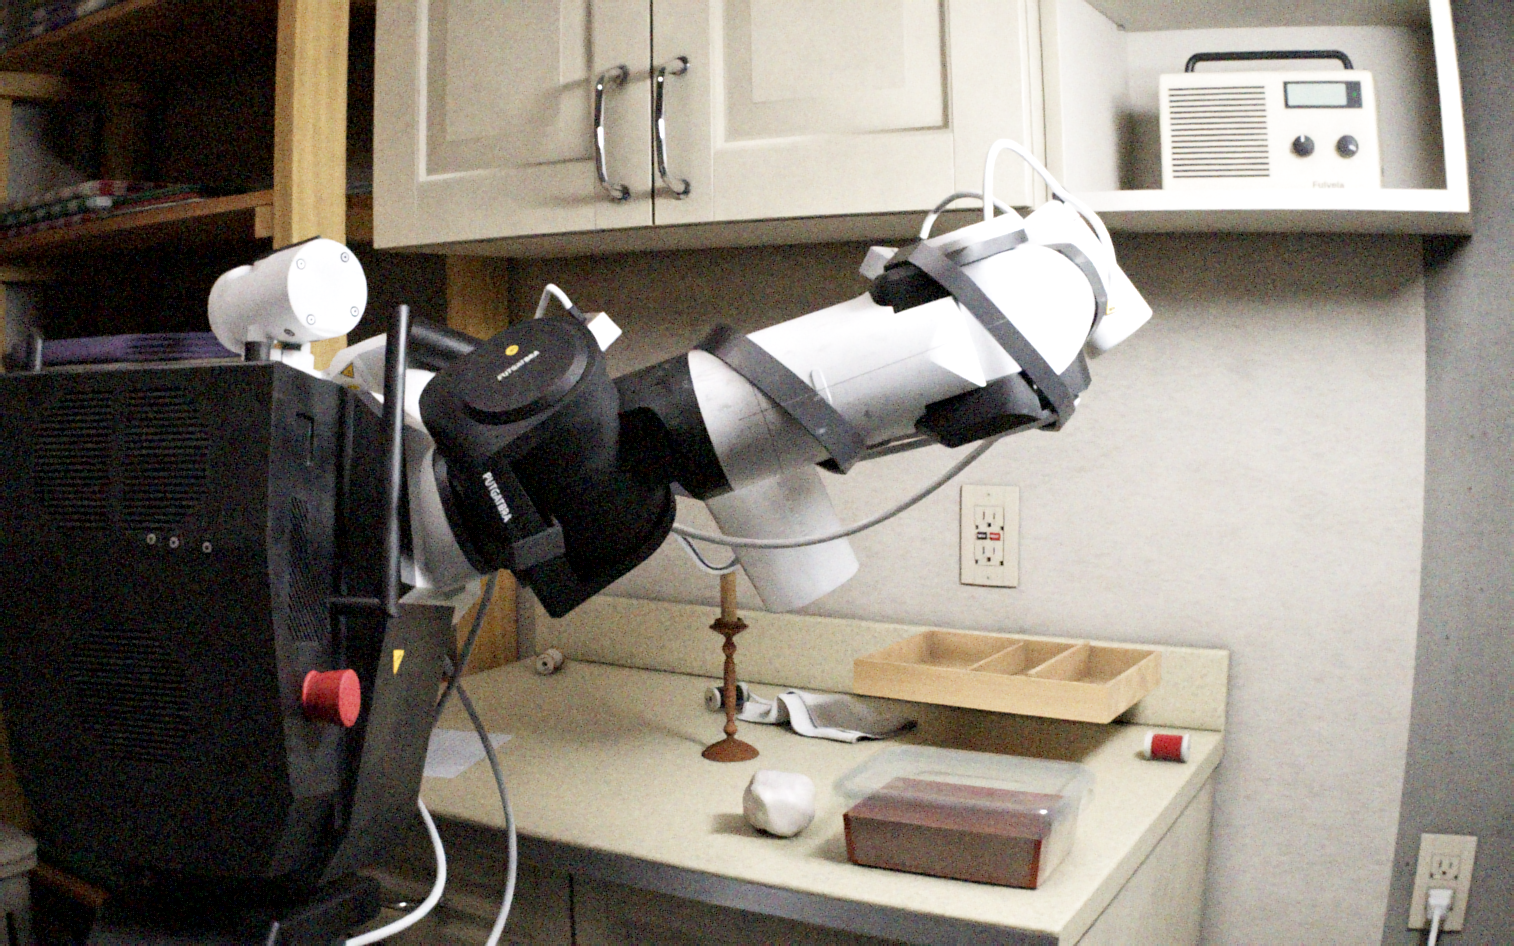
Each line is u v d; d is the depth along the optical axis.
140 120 2.341
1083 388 0.885
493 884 1.325
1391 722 1.409
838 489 1.734
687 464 0.868
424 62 1.605
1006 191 1.259
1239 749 1.503
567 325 0.859
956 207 1.285
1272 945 1.492
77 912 2.347
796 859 1.167
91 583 0.749
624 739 1.544
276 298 0.916
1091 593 1.581
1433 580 1.375
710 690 1.656
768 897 1.122
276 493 0.743
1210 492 1.500
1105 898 1.105
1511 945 1.335
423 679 0.919
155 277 2.360
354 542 0.843
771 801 1.204
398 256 2.071
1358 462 1.410
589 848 1.212
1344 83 1.209
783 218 1.394
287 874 0.829
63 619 0.755
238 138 2.243
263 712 0.746
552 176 1.516
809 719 1.569
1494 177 1.296
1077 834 1.199
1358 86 1.202
